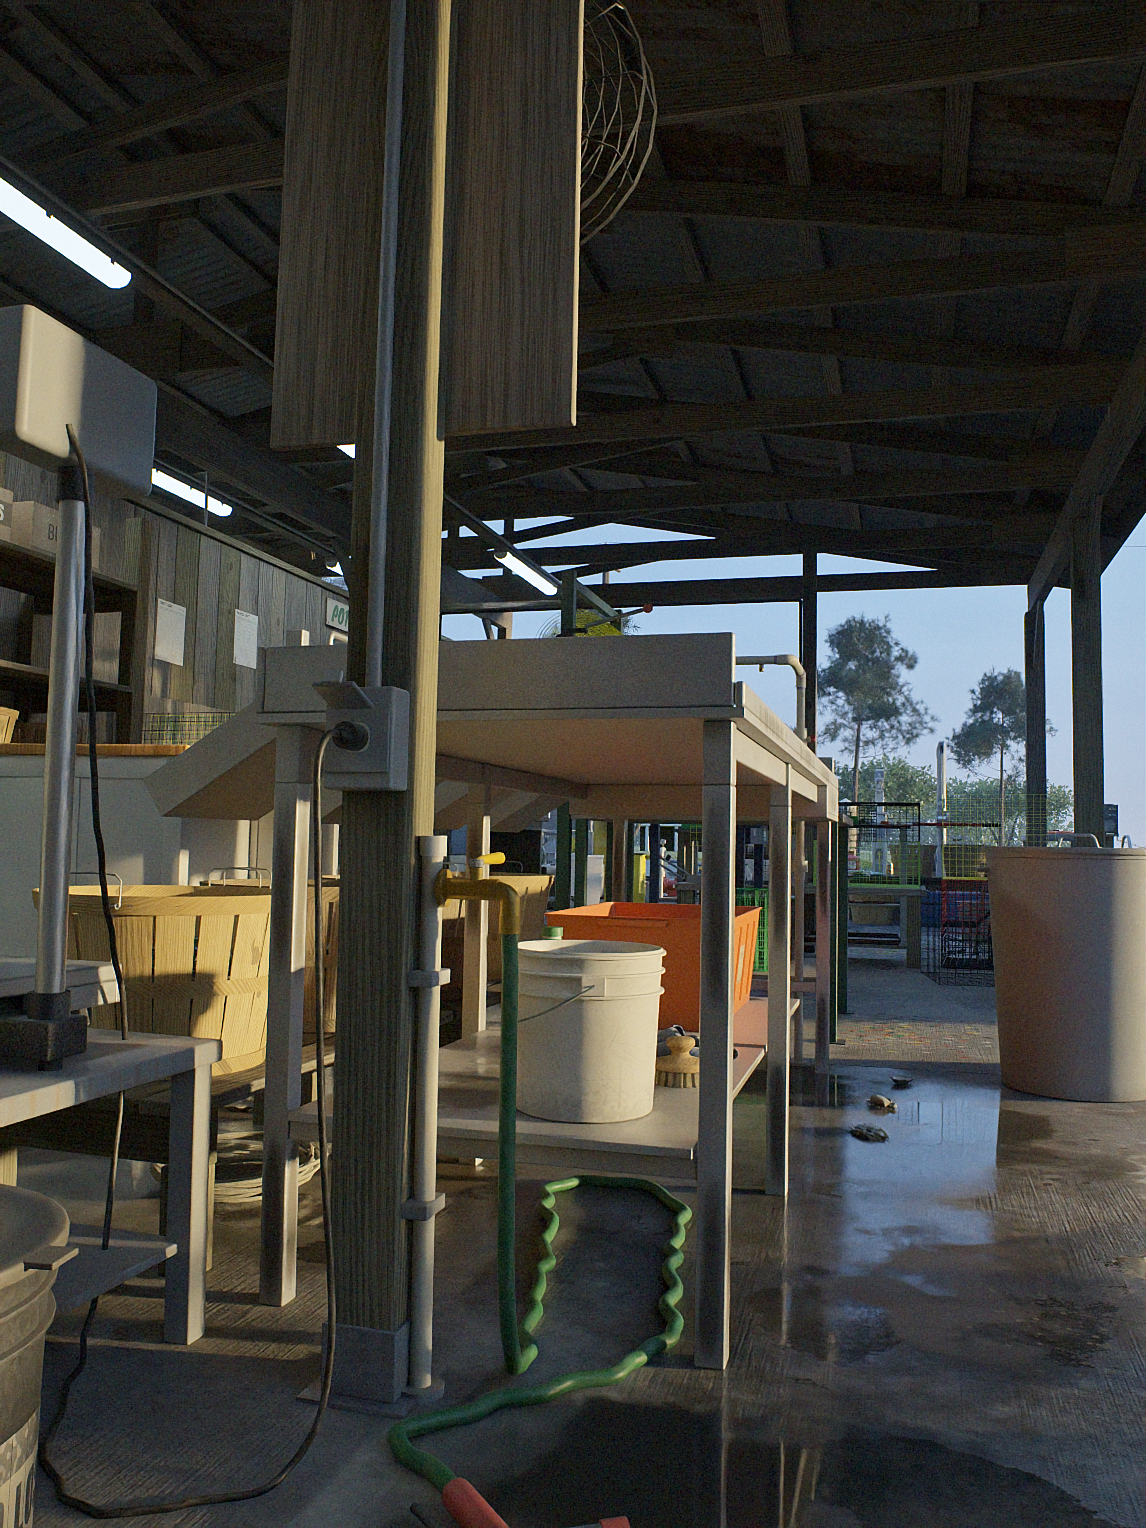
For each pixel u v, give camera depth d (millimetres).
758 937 4512
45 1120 1868
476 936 2480
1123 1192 2312
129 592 4349
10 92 4886
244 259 6340
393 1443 1268
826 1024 3525
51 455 1363
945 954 7226
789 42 3677
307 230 1641
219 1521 1136
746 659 3479
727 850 1549
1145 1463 1270
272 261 6483
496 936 3386
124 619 4346
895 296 4380
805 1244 1993
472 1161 2446
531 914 3451
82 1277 1418
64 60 4655
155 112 3810
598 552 8695
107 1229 1523
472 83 1587
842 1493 1211
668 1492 1205
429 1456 1226
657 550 8571
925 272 4355
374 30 1533
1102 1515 1168
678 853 11515
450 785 2908
